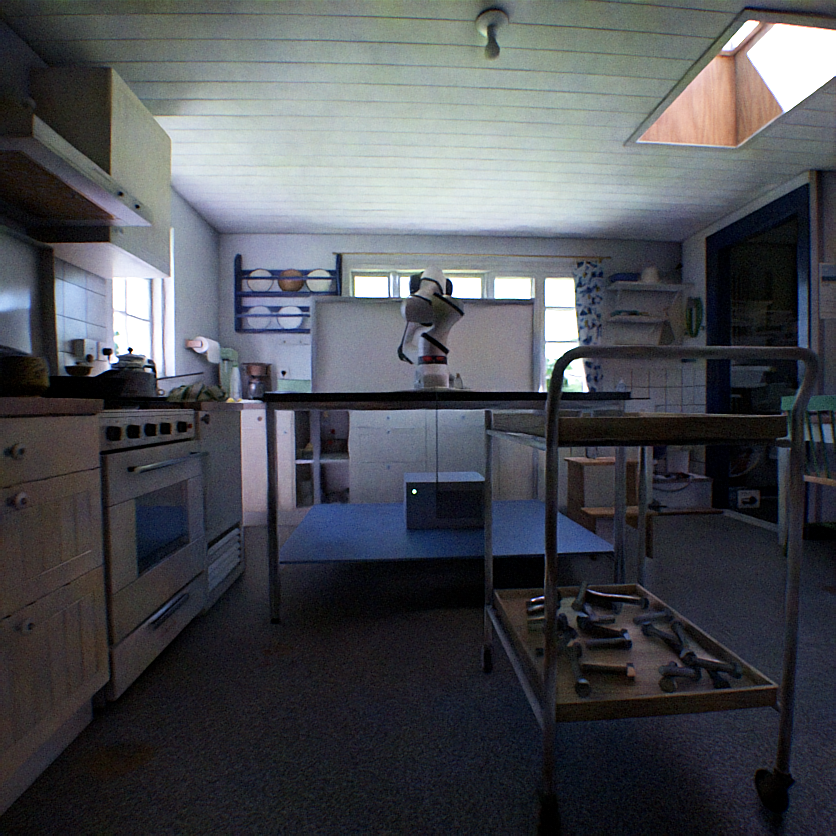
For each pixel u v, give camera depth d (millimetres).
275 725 1163
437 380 1775
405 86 1979
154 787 955
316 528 2232
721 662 937
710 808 891
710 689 906
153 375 1596
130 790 945
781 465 2601
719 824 853
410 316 1867
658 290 3896
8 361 925
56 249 1771
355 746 1090
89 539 1099
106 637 1155
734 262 3869
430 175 2775
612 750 1064
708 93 2400
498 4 1553
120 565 1206
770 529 2925
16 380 926
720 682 886
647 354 763
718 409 3471
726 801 906
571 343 3839
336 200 3106
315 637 1625
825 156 2486
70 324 1941
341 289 3710
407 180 2836
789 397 2332
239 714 1204
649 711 842
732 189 2919
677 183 2854
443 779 988
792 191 2738
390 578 2193
